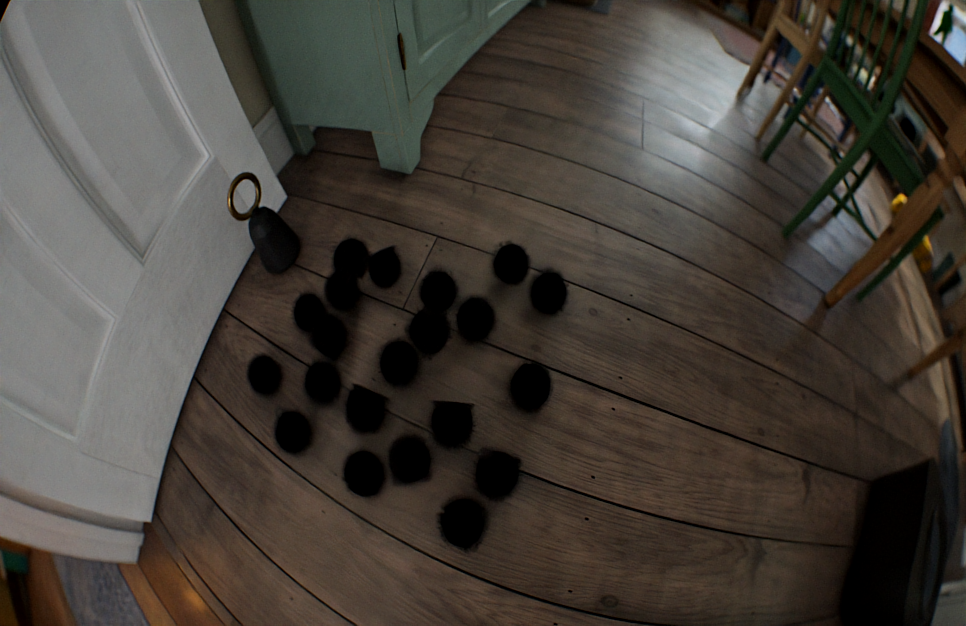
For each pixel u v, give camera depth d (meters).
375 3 0.381
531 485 0.456
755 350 0.541
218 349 0.529
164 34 0.209
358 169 0.724
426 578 0.398
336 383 0.455
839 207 0.730
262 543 0.393
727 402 0.500
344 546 0.409
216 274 0.523
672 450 0.471
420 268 0.603
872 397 0.477
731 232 0.668
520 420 0.495
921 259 0.722
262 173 0.579
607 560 0.407
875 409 0.462
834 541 0.353
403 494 0.447
